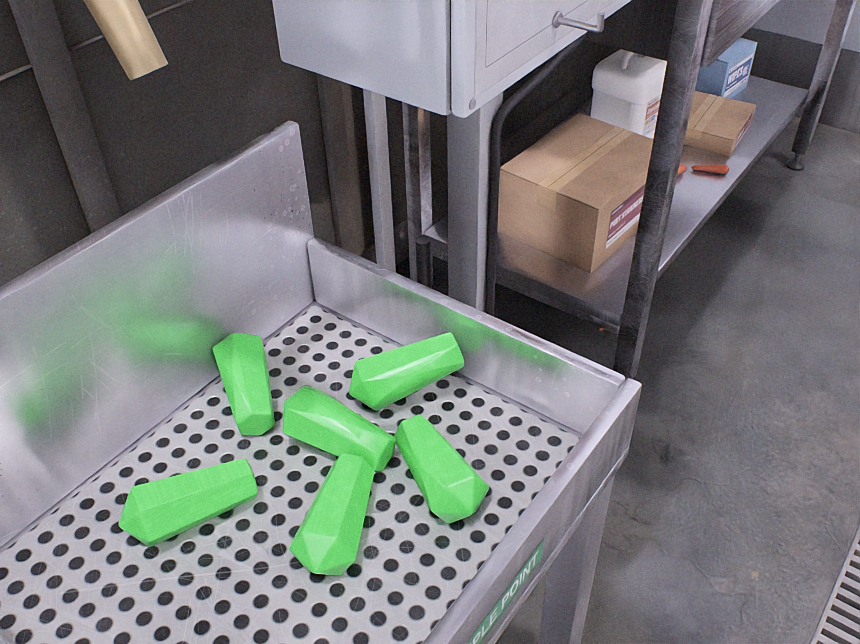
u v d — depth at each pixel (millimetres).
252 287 639
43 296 489
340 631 490
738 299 1992
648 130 1980
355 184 1792
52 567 524
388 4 644
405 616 496
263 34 1415
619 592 1429
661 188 1408
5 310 472
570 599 688
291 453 589
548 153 1768
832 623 1396
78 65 1160
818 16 2440
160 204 535
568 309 1705
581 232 1677
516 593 489
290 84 1514
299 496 562
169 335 586
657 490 1585
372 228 1911
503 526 541
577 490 515
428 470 541
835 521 1528
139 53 357
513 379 610
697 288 2025
